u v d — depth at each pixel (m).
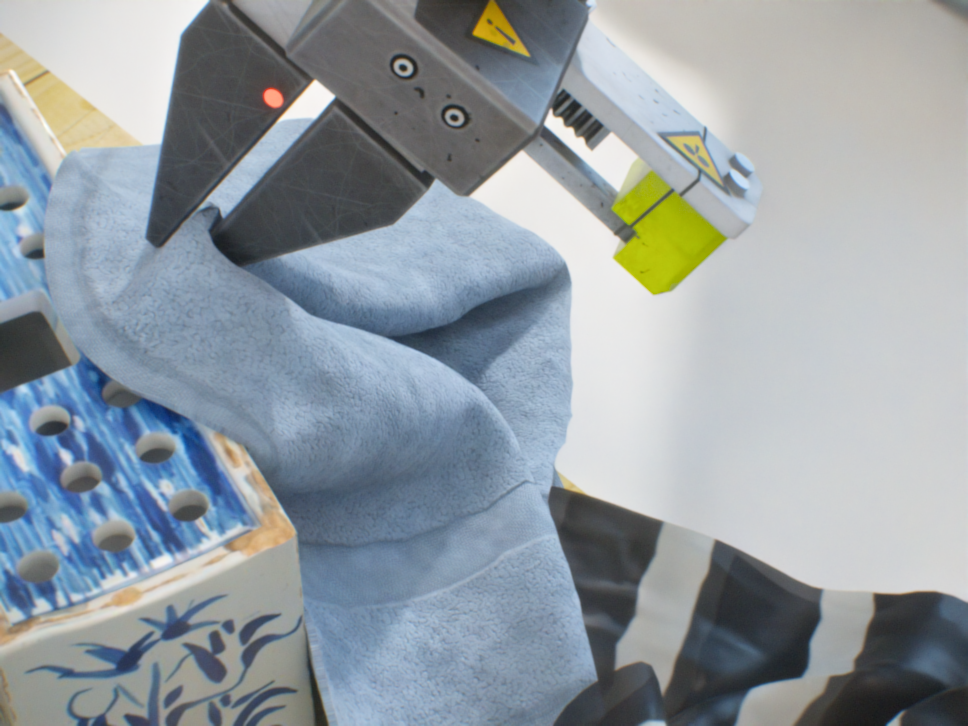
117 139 0.661
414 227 0.608
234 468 0.476
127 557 0.465
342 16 0.399
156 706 0.483
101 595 0.459
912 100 0.678
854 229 0.643
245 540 0.465
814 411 0.601
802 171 0.658
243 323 0.496
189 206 0.499
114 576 0.462
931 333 0.618
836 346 0.615
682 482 0.585
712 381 0.607
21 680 0.454
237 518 0.472
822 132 0.669
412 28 0.398
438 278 0.590
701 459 0.590
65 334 0.505
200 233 0.497
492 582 0.534
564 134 0.667
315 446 0.498
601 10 0.703
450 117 0.406
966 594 0.563
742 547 0.572
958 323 0.621
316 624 0.515
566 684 0.515
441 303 0.587
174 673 0.478
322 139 0.476
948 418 0.599
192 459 0.482
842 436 0.595
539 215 0.646
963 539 0.574
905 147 0.665
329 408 0.502
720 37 0.695
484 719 0.516
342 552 0.536
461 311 0.594
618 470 0.588
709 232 0.487
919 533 0.575
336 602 0.525
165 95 0.677
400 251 0.596
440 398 0.541
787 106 0.676
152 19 0.699
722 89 0.680
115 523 0.472
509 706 0.517
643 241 0.491
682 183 0.477
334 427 0.502
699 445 0.593
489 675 0.521
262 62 0.471
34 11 0.701
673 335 0.617
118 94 0.677
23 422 0.488
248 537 0.466
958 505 0.581
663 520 0.577
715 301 0.625
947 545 0.573
